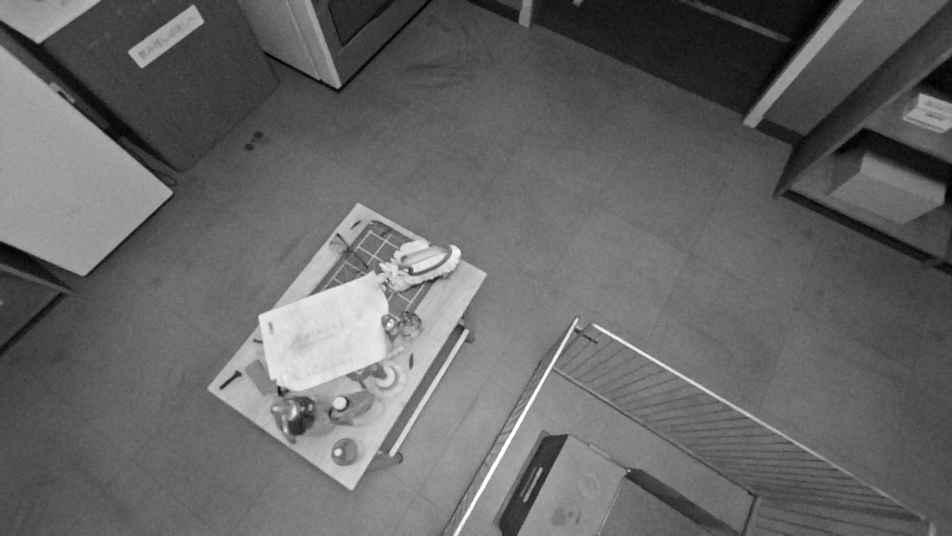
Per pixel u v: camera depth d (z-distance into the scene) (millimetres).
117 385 1597
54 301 1699
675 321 1711
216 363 1631
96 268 1777
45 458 1500
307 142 2034
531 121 2094
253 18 1962
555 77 2206
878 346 1680
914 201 1666
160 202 1835
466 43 2294
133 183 1694
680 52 2283
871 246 1848
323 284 1056
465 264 1083
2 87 1229
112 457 1503
